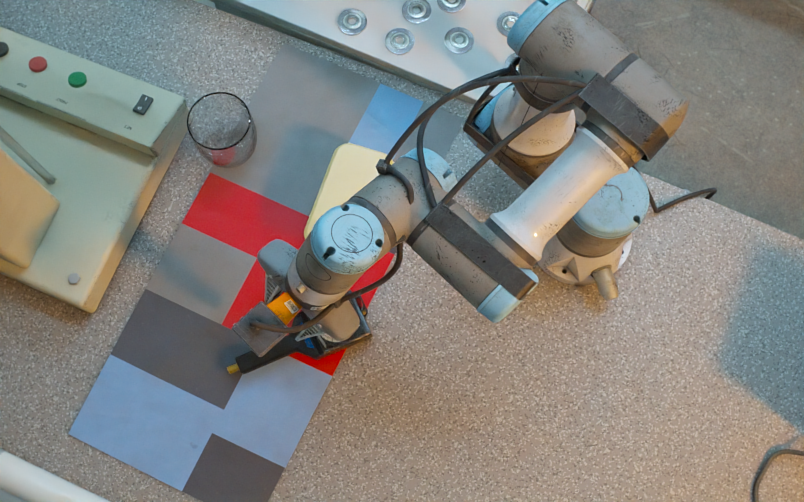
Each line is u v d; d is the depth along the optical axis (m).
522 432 1.299
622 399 1.307
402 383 1.312
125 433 1.295
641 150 0.957
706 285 1.340
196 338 1.322
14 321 1.329
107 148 1.318
